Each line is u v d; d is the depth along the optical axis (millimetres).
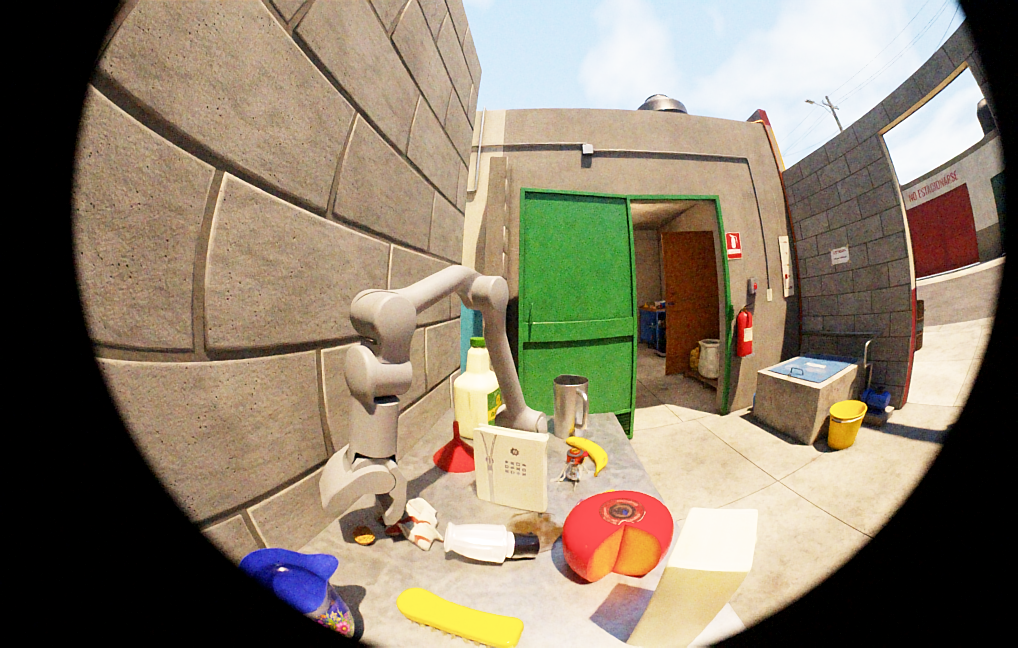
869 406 651
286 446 168
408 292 331
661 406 2236
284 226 260
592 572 131
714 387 2417
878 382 737
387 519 172
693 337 3328
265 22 174
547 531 245
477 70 1232
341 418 294
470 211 2373
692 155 2460
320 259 327
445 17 766
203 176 137
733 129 2544
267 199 231
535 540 201
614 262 2111
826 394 895
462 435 572
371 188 472
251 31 159
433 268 767
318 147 322
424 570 128
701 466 1101
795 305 1957
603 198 2252
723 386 1842
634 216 5293
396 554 144
